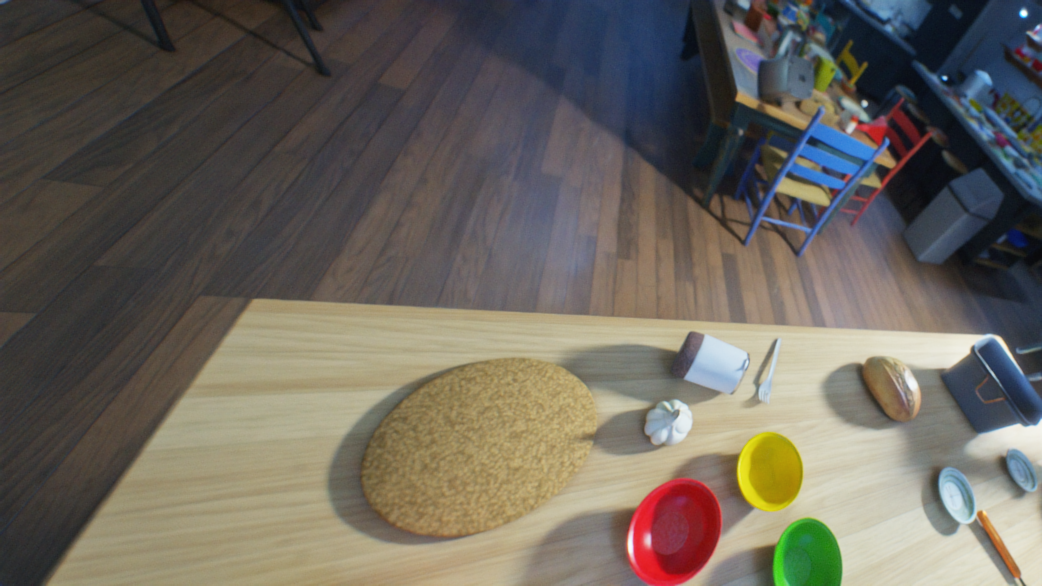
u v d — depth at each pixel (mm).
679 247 1805
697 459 491
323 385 352
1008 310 3617
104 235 865
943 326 2739
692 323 613
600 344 513
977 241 3576
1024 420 746
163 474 281
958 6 5468
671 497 436
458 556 334
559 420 427
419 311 426
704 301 1690
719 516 430
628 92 2355
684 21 3570
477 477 364
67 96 970
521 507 368
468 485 357
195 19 1247
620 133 2075
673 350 566
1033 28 5808
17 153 868
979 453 810
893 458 672
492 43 1953
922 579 562
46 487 659
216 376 321
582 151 1838
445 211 1312
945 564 599
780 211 2481
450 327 432
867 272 2615
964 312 3067
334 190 1169
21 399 694
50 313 765
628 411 481
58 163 893
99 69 1037
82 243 841
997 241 3588
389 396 371
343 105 1342
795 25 1955
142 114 1029
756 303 1858
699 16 2631
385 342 394
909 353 892
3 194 823
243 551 280
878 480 626
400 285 1113
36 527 634
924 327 2586
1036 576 687
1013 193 3322
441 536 331
